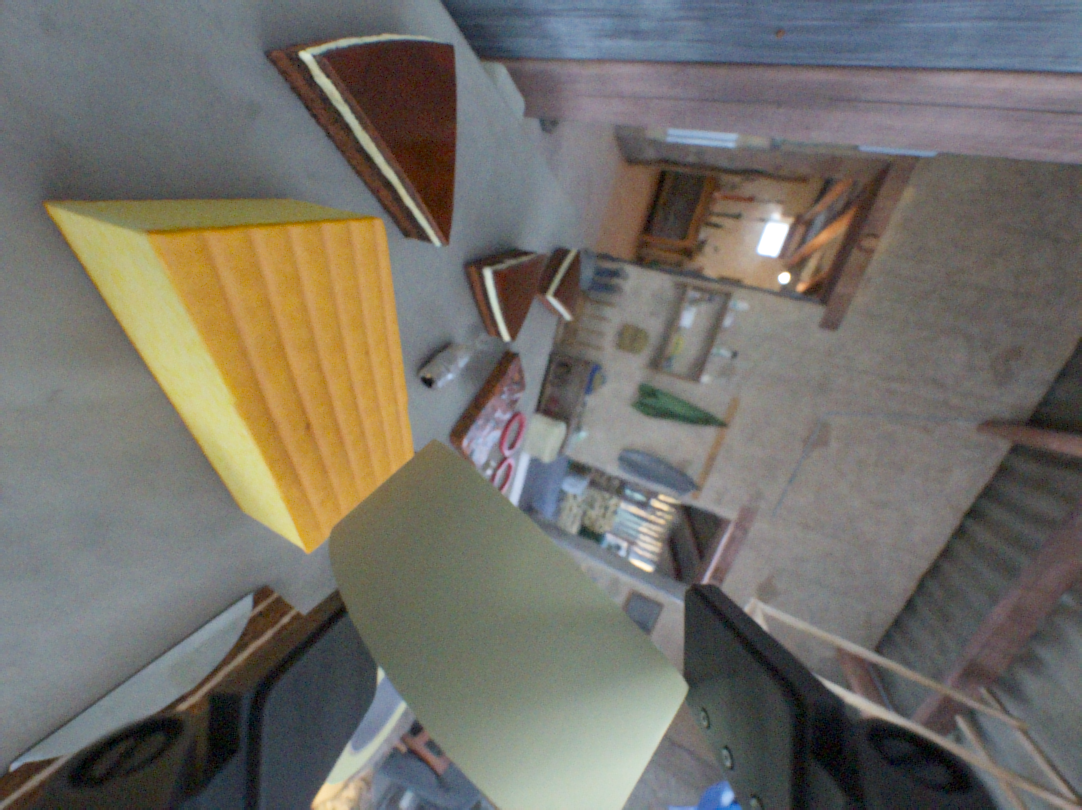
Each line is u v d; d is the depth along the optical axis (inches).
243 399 4.73
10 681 5.18
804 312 102.72
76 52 4.00
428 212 7.74
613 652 2.67
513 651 2.49
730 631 2.69
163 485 6.15
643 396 118.59
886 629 108.49
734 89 12.21
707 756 137.17
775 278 205.25
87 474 5.23
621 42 11.81
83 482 5.22
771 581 118.13
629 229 176.63
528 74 14.29
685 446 121.01
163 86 4.67
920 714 80.72
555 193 16.30
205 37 4.86
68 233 4.21
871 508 104.56
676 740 140.88
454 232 10.88
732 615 2.83
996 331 88.99
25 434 4.57
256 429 5.05
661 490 126.68
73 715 6.02
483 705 2.36
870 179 101.53
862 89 10.85
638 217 186.71
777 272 204.36
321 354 5.62
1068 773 57.66
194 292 3.88
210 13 4.83
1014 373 89.00
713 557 127.23
